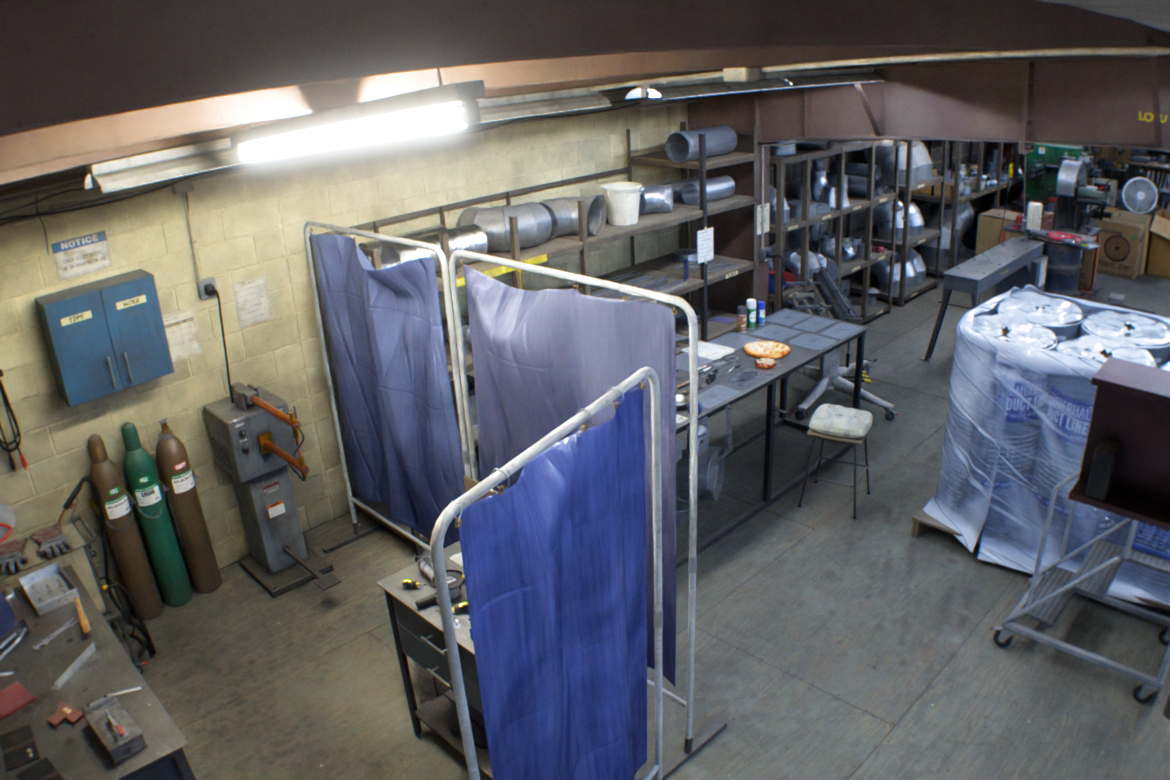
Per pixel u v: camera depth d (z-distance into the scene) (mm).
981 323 4636
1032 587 3838
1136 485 876
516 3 1172
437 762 3647
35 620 3190
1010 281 8325
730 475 5947
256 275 4860
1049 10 2725
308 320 5181
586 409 2240
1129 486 883
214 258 4649
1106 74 4711
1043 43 2734
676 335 6825
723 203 6546
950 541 4989
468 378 5702
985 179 10476
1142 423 853
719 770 3519
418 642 3402
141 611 4616
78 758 2487
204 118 1830
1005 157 12006
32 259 3925
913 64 6152
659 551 2798
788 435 6462
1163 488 852
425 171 5494
